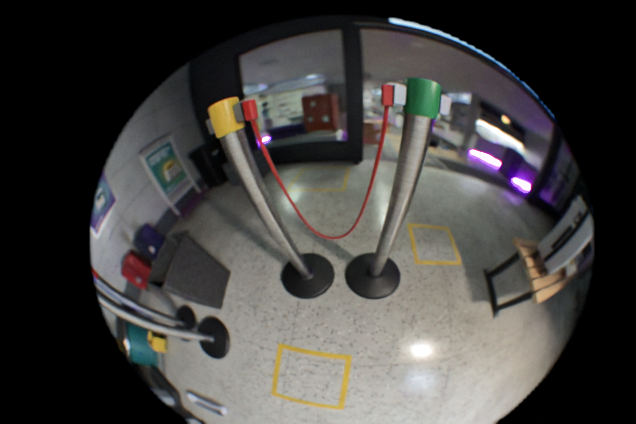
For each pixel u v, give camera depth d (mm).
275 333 670
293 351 609
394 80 3002
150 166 560
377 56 1075
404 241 1038
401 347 603
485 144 2810
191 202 1458
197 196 1543
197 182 1698
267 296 813
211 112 127
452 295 754
